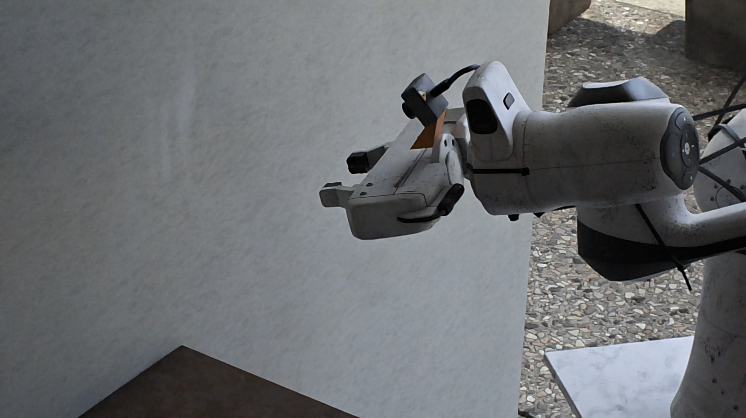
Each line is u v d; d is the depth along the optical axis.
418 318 2.230
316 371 2.026
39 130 1.460
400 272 2.145
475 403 2.483
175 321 1.730
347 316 2.055
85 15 1.469
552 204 1.361
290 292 1.917
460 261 2.293
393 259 2.117
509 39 2.225
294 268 1.910
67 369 1.594
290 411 1.645
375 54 1.929
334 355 2.055
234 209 1.766
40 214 1.494
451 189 1.356
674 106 1.325
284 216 1.858
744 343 1.689
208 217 1.728
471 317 2.380
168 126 1.622
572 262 3.646
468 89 1.339
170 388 1.677
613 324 3.416
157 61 1.577
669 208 1.411
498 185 1.355
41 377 1.563
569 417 3.114
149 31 1.554
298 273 1.921
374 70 1.937
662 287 3.556
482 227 2.324
